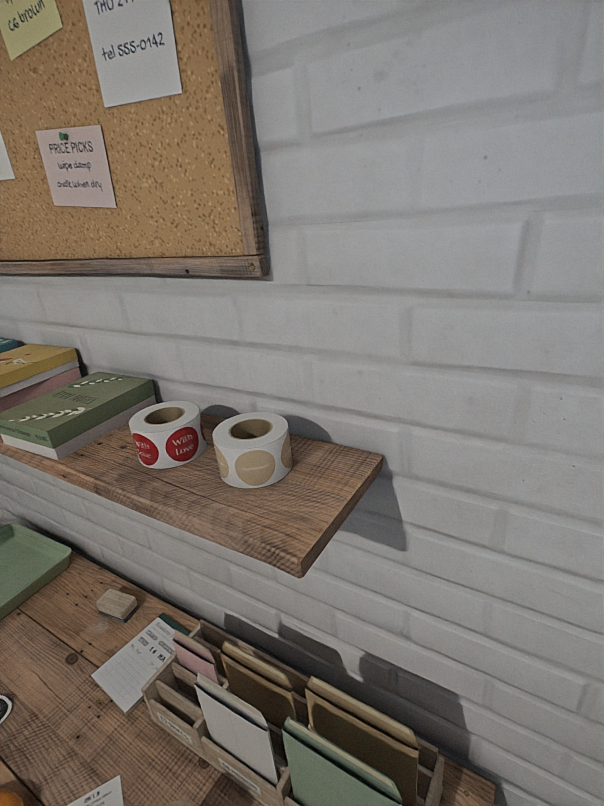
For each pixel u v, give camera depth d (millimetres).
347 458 453
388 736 460
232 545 371
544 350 340
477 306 355
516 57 280
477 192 321
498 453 396
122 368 648
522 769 552
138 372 632
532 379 357
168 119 418
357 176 361
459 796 559
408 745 457
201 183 428
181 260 472
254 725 507
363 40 321
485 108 300
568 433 358
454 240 341
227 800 577
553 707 486
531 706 499
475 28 285
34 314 716
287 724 473
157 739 651
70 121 484
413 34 302
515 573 437
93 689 728
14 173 573
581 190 290
